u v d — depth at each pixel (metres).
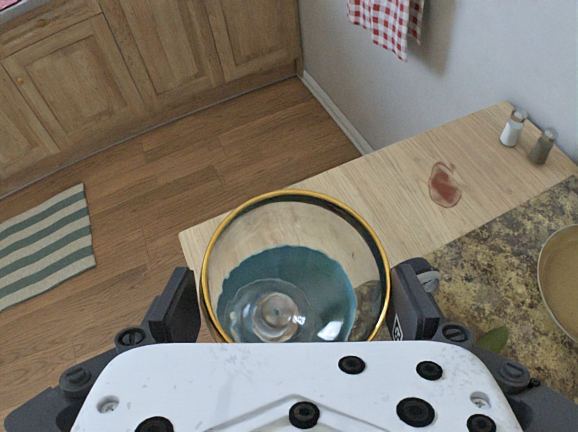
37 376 1.307
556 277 0.580
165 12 1.544
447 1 0.889
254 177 1.771
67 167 1.952
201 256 0.681
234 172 1.800
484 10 0.792
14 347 1.381
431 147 0.777
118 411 0.074
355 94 1.644
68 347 1.372
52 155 1.866
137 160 1.916
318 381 0.083
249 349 0.093
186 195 1.749
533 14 0.673
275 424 0.073
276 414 0.074
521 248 0.625
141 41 1.598
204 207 1.700
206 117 2.048
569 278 0.575
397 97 1.334
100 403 0.077
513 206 0.678
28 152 1.721
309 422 0.072
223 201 1.709
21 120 1.584
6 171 1.724
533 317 0.555
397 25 0.992
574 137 0.711
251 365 0.087
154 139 1.993
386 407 0.075
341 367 0.086
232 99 2.114
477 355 0.116
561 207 0.662
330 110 1.958
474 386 0.080
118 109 1.803
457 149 0.768
